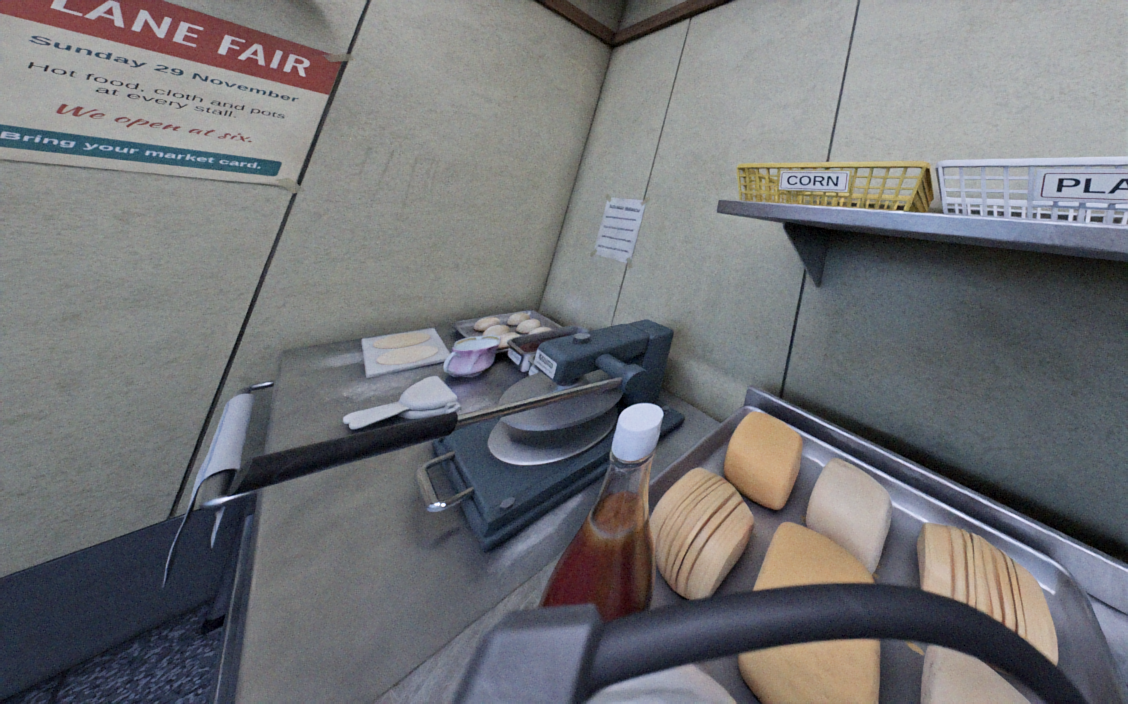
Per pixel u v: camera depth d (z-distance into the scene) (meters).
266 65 0.625
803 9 0.733
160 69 0.544
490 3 0.900
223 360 0.628
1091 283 0.386
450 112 0.859
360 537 0.337
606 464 0.456
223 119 0.596
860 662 0.194
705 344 0.686
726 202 0.390
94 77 0.504
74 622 0.543
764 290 0.634
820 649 0.198
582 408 0.466
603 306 0.914
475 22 0.878
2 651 0.502
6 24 0.454
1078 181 0.228
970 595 0.248
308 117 0.673
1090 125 0.417
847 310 0.538
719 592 0.258
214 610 0.611
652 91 1.010
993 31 0.504
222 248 0.613
